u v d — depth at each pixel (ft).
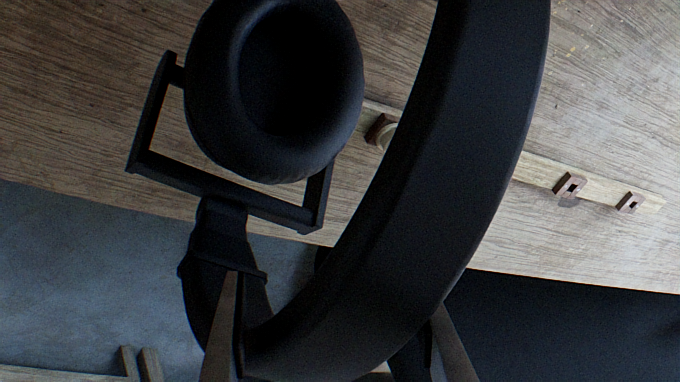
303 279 6.139
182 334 5.614
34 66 0.969
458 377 0.598
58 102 1.035
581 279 2.594
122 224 4.558
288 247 5.771
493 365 4.855
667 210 2.630
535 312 5.001
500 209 2.017
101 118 1.111
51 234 4.187
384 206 0.574
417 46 1.467
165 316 5.361
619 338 4.769
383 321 0.623
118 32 1.042
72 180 1.138
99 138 1.130
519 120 0.651
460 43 0.606
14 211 3.882
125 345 5.255
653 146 2.278
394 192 0.575
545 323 4.941
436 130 0.589
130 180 1.226
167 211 1.327
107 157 1.164
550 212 2.179
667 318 5.035
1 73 0.932
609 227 2.458
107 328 5.018
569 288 5.043
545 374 4.743
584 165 2.120
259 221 1.503
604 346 4.761
